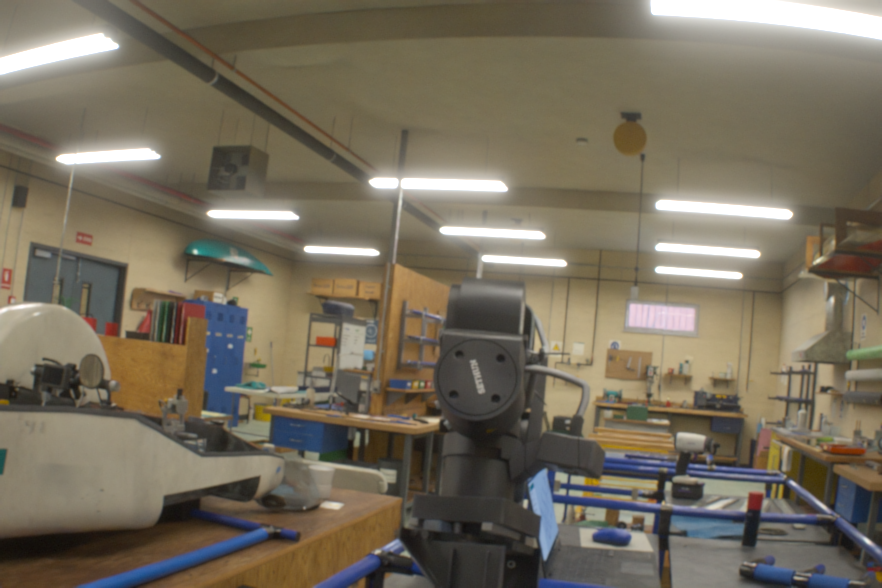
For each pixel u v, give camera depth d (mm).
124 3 4106
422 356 7331
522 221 10354
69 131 7162
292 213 8896
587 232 10651
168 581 1421
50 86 5045
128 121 6777
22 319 1793
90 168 7291
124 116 6608
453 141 6830
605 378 11901
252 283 12232
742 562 1506
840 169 5998
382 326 6467
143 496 1489
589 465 532
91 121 6785
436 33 4046
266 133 7028
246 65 4637
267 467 1998
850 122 4845
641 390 11728
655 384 11674
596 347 11980
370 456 6436
